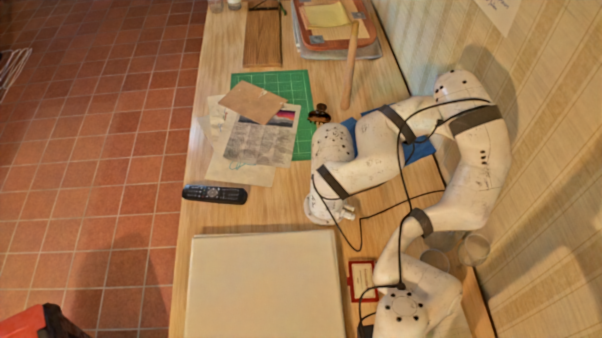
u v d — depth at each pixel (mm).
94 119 2346
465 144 580
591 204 577
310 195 1012
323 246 976
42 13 3194
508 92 801
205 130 1253
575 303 615
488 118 569
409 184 1135
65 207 1943
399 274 558
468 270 968
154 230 1875
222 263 943
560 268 658
